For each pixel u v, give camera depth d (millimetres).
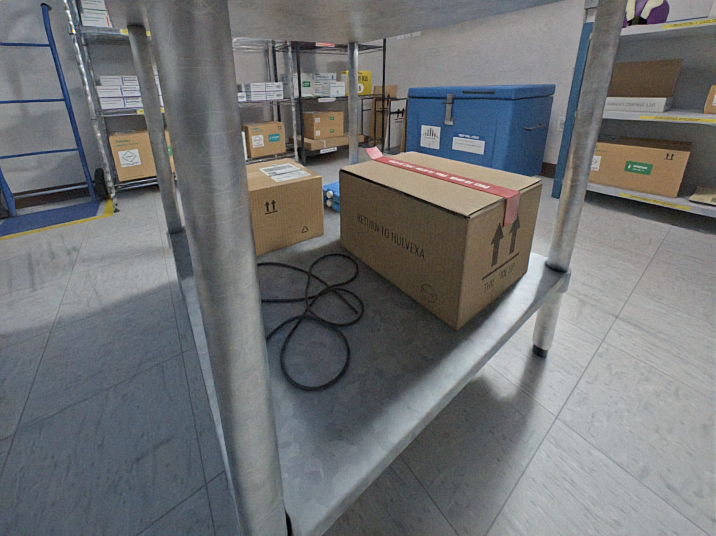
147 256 1168
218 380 193
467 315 493
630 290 902
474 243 453
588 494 463
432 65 2576
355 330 491
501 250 519
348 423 357
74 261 1148
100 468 514
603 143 1436
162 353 735
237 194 165
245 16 639
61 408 614
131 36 701
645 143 1400
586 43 1392
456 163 698
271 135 2158
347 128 2992
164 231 1371
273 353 454
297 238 765
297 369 427
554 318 655
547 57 1860
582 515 441
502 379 645
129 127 1931
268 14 627
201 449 536
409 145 2115
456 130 1777
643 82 1434
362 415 365
